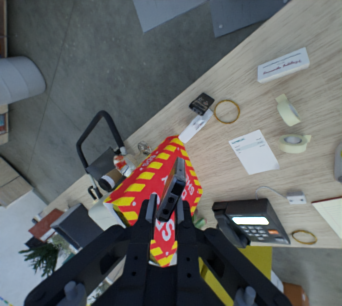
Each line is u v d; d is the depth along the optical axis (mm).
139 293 79
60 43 1851
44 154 3888
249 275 96
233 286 103
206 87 450
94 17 1507
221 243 115
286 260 2113
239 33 1109
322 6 288
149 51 1449
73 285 88
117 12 1392
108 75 1792
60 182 4471
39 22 1824
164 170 497
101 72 1813
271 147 459
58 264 5952
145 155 717
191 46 1280
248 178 548
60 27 1734
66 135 2924
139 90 1717
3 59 2034
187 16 1188
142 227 125
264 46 351
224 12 1076
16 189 5508
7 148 4978
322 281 2026
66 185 4383
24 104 3001
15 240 5483
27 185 5718
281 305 82
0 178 5355
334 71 324
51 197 5797
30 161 4656
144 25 482
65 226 1343
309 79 347
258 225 572
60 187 4711
